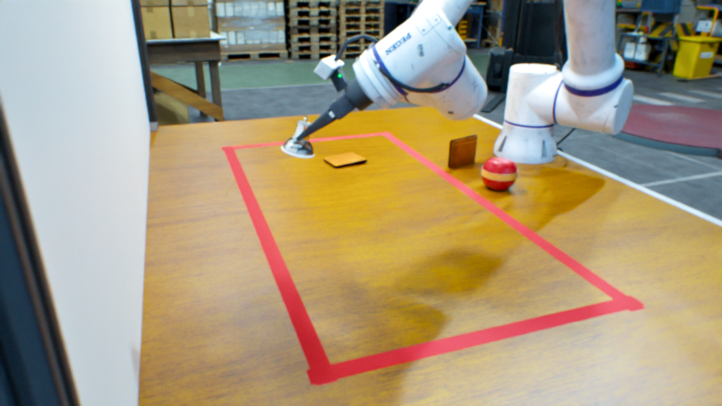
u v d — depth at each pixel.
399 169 1.599
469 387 0.749
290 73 7.935
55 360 0.245
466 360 0.802
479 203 1.361
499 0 10.581
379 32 9.404
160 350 0.819
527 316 0.907
